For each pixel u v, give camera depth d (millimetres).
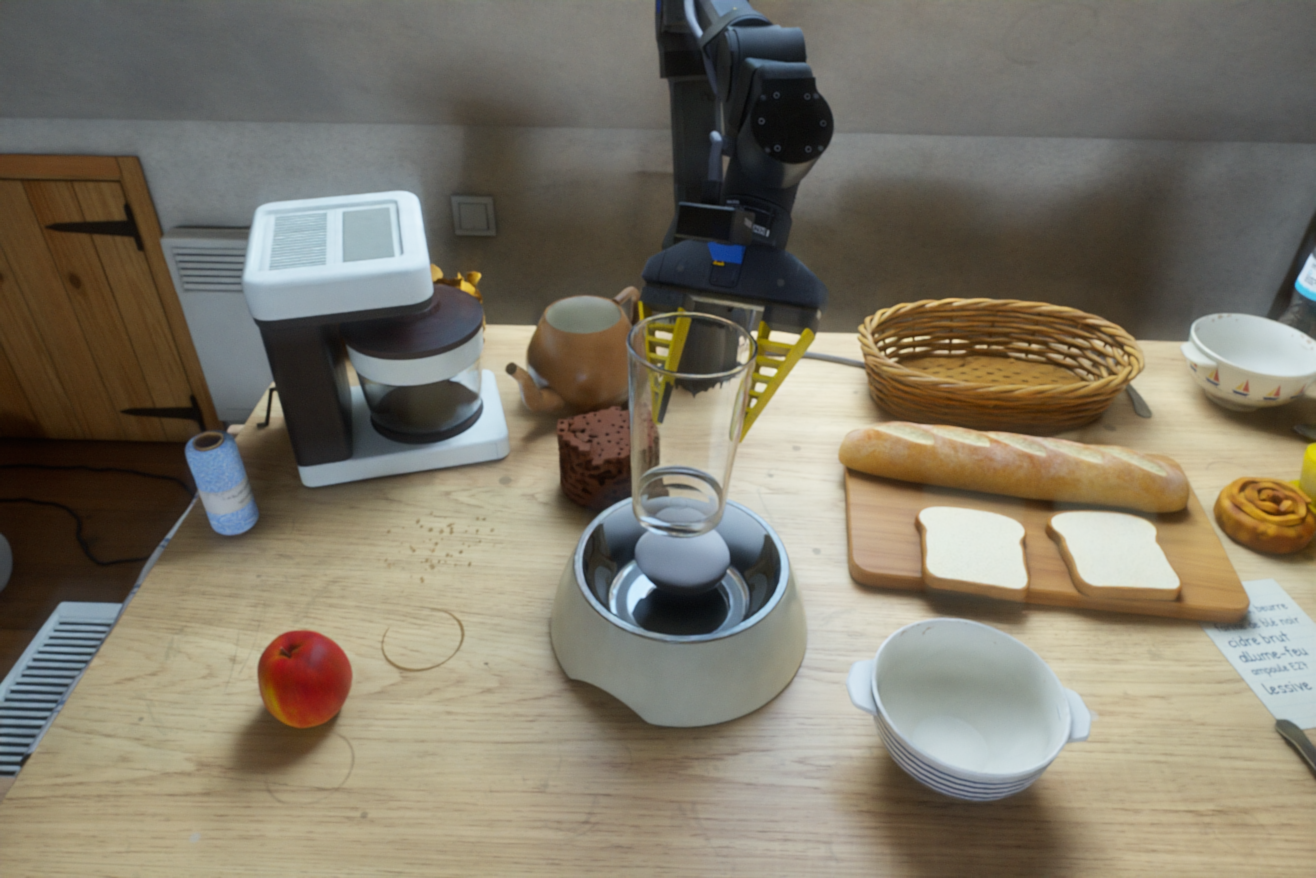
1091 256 1846
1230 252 1831
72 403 2145
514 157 1762
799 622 743
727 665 689
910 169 1752
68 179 1826
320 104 1667
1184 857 625
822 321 1954
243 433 999
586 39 1449
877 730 654
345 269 790
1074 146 1716
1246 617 798
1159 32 1386
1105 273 1867
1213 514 907
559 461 901
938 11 1354
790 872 615
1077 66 1480
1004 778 594
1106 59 1459
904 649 700
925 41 1427
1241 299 1892
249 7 1392
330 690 675
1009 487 885
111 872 610
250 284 772
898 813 649
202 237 1809
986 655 701
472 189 1803
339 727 702
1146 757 687
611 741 694
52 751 682
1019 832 639
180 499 2050
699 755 686
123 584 1842
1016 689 690
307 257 821
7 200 1847
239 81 1598
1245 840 635
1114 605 796
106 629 1245
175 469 2135
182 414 2150
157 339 2033
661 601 778
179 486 2086
